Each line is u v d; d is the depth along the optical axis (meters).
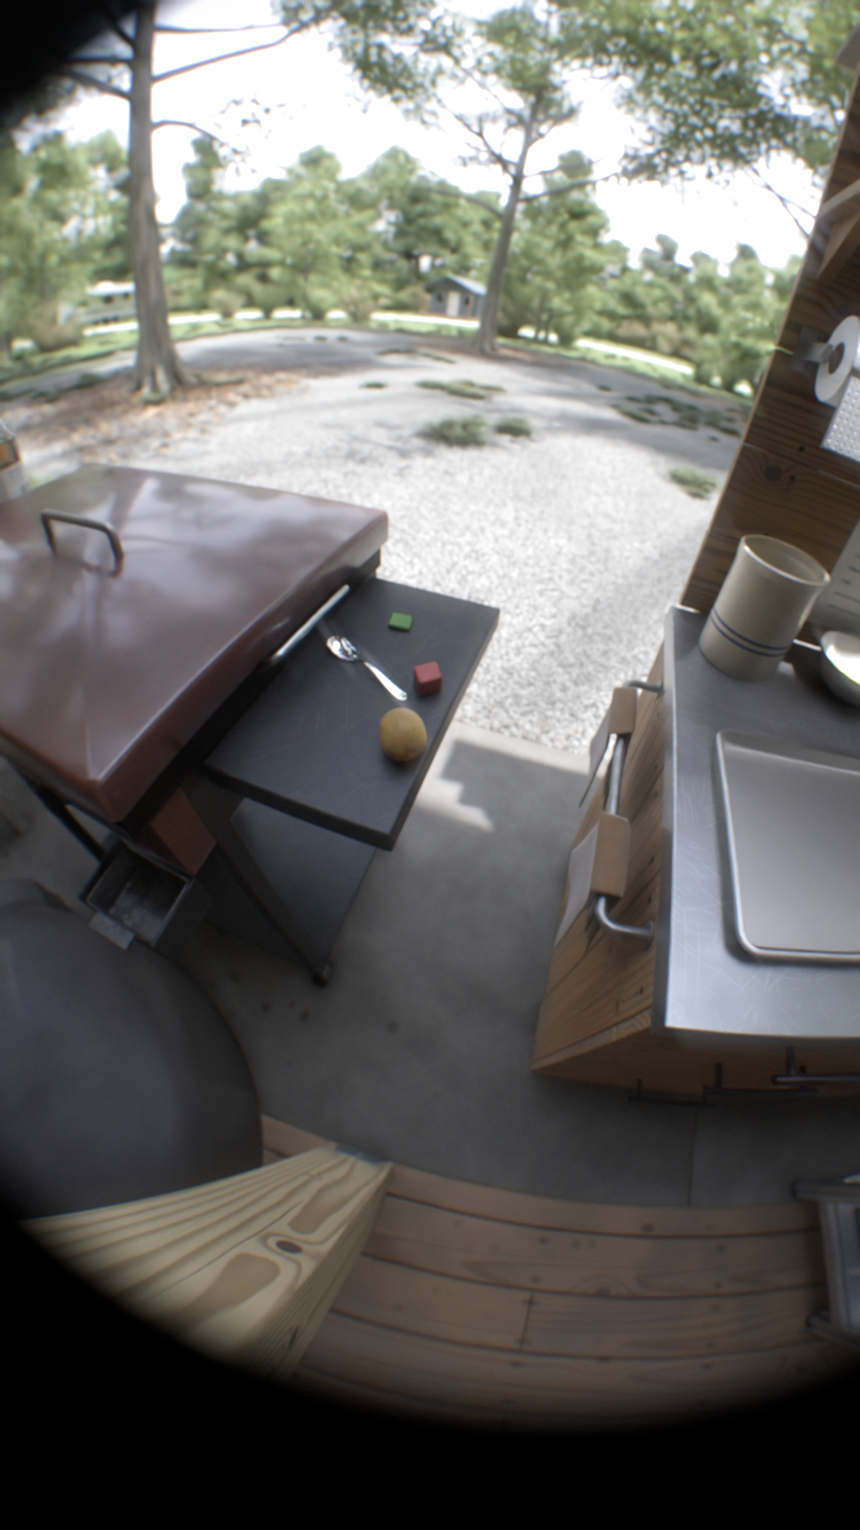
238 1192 0.256
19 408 4.241
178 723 0.355
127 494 0.615
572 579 2.608
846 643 0.710
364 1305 0.418
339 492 2.988
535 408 6.309
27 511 0.527
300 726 0.476
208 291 31.978
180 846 0.395
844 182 0.357
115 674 0.347
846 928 0.377
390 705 0.526
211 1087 0.561
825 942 0.364
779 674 0.683
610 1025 0.458
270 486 2.919
